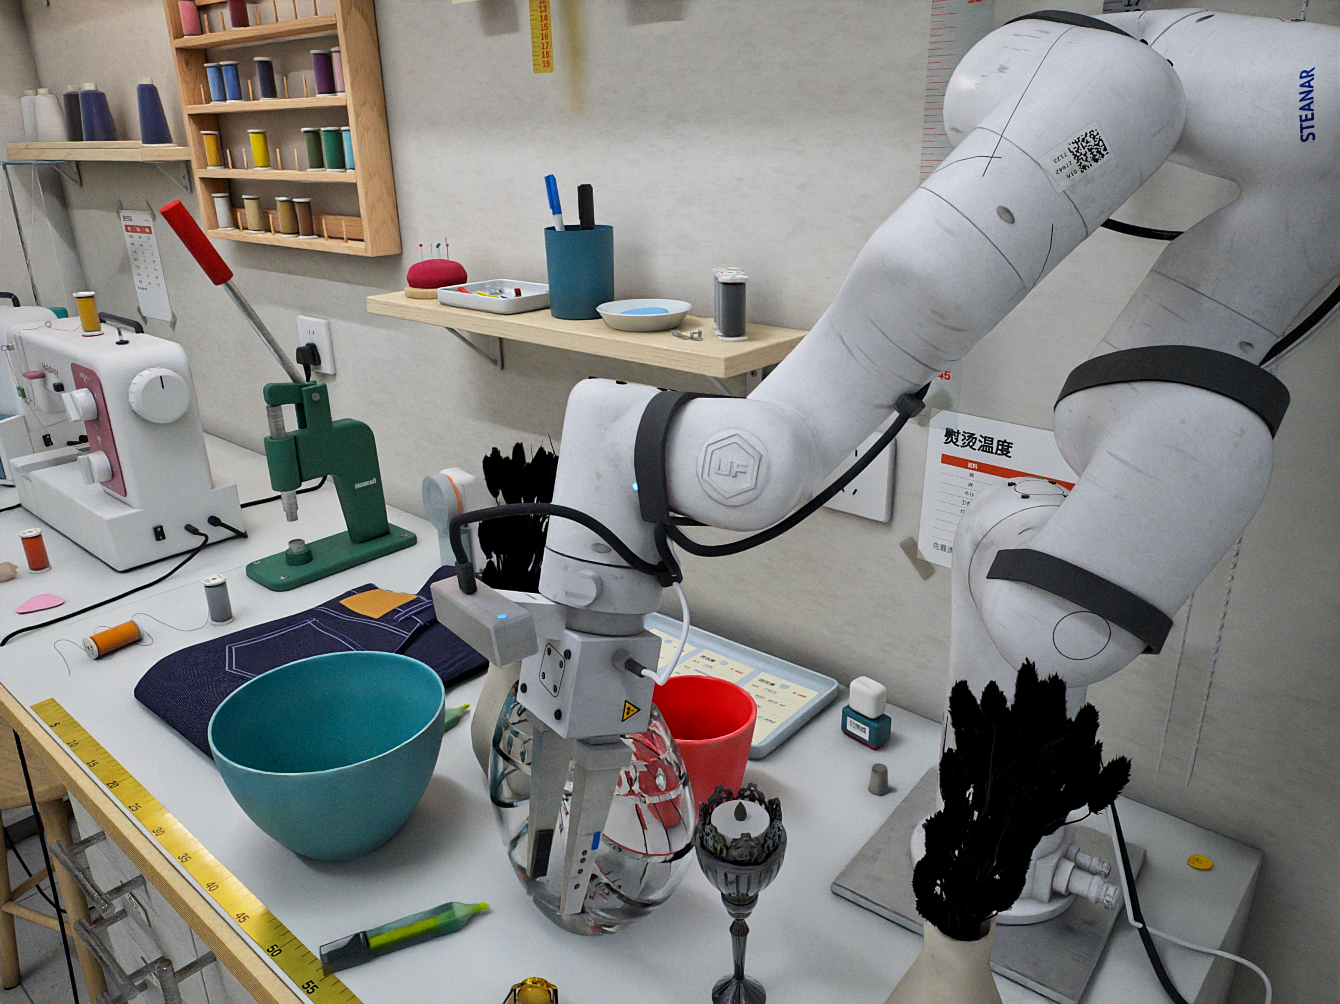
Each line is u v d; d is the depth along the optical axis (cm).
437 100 121.6
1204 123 54.1
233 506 143.1
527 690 60.8
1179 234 63.6
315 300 154.8
